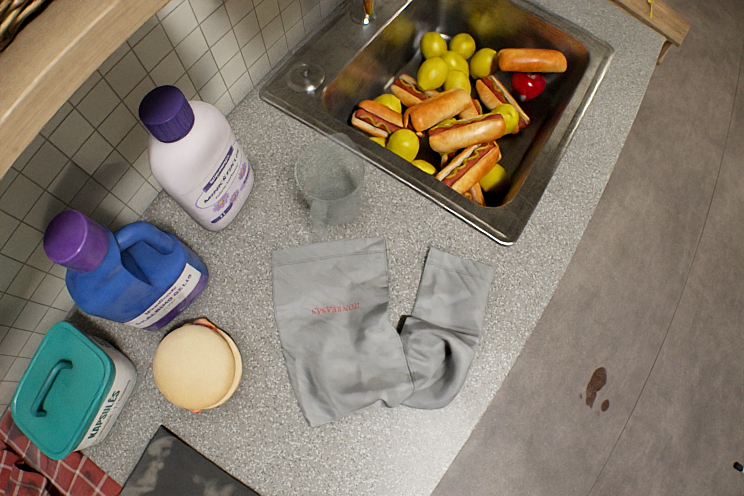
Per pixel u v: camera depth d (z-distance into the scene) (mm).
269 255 637
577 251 1588
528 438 1385
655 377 1435
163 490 526
